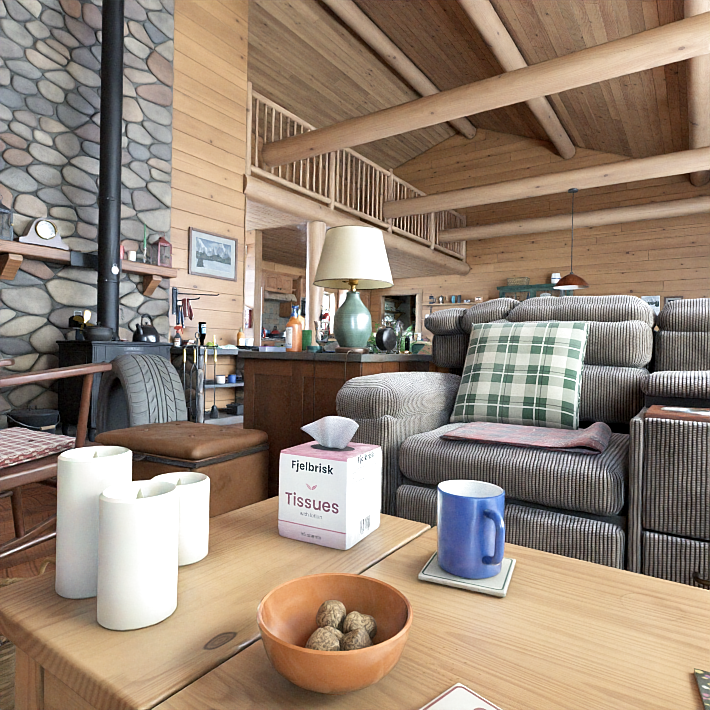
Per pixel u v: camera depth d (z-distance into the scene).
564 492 1.229
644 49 3.590
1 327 3.536
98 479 0.537
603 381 1.710
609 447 1.370
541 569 0.628
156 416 2.189
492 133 10.456
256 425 2.297
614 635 0.483
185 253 4.848
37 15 3.689
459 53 7.330
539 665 0.435
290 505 0.713
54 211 3.801
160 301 4.564
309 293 6.509
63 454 0.560
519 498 1.320
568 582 0.594
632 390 1.668
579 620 0.509
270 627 0.426
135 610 0.476
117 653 0.440
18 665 0.542
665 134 7.511
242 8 5.392
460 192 7.219
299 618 0.458
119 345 3.504
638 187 8.938
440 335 2.230
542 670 0.428
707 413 1.160
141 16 4.356
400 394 1.580
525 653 0.452
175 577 0.511
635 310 1.732
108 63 3.718
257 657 0.438
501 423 1.651
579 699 0.393
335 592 0.477
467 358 1.857
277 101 8.640
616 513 1.205
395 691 0.398
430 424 1.769
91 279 4.049
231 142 5.298
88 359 3.382
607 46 3.724
